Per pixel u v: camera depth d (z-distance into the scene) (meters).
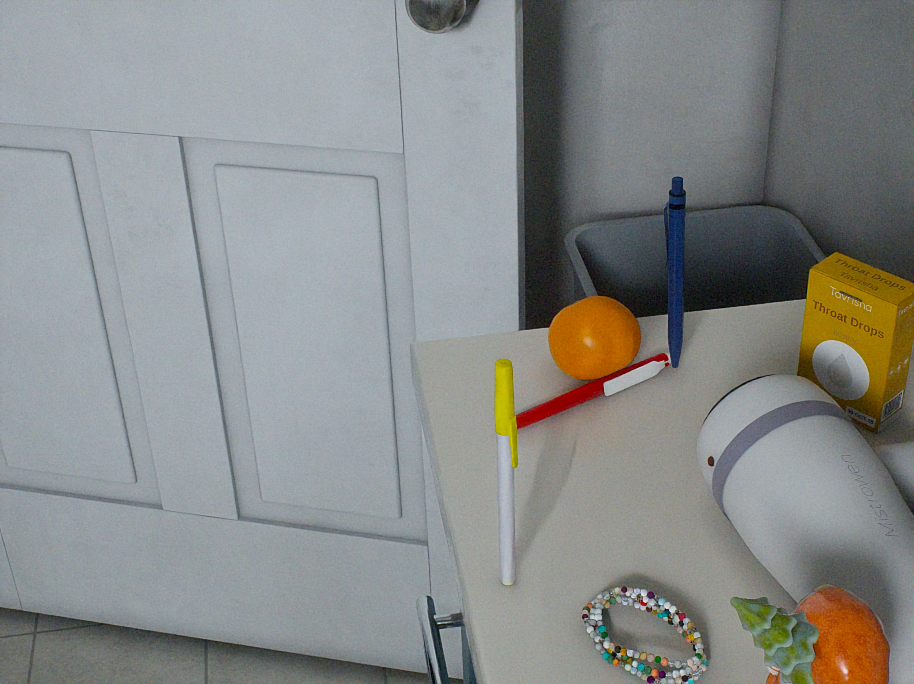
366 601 1.795
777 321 0.995
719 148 1.863
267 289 1.565
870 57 1.517
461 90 1.375
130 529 1.823
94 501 1.811
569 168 1.846
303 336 1.589
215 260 1.567
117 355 1.677
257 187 1.495
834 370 0.889
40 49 1.461
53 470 1.801
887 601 0.680
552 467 0.870
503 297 1.495
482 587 0.786
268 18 1.381
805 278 1.684
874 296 0.844
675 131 1.840
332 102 1.415
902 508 0.725
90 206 1.567
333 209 1.487
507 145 1.396
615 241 1.740
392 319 1.555
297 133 1.444
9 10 1.444
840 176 1.636
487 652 0.745
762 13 1.768
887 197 1.514
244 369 1.636
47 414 1.749
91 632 1.942
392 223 1.487
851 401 0.890
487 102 1.375
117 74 1.455
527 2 1.715
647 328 0.994
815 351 0.895
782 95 1.796
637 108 1.814
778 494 0.737
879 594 0.684
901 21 1.433
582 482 0.857
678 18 1.755
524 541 0.816
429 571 1.741
